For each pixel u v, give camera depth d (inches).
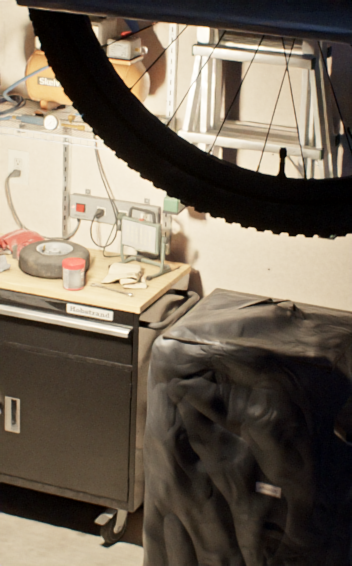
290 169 218.46
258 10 55.56
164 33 220.06
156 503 200.06
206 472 194.94
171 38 218.64
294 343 192.68
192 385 193.03
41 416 220.58
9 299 217.26
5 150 235.09
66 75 77.60
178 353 193.50
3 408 222.68
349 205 74.34
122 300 211.28
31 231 228.51
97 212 228.62
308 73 205.35
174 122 222.84
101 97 79.63
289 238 221.40
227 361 191.55
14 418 223.60
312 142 211.94
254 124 217.30
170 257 229.44
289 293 223.75
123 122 79.60
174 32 218.23
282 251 222.36
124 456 217.13
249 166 220.70
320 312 200.96
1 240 226.82
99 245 224.74
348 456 191.09
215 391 192.89
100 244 233.32
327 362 188.14
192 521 197.85
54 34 77.23
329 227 74.98
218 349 191.98
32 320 216.74
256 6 55.54
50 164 232.81
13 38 229.37
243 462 193.01
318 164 214.91
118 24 222.36
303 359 188.58
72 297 212.94
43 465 222.76
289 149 207.99
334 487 191.35
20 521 228.83
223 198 76.44
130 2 57.34
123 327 211.76
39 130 220.28
